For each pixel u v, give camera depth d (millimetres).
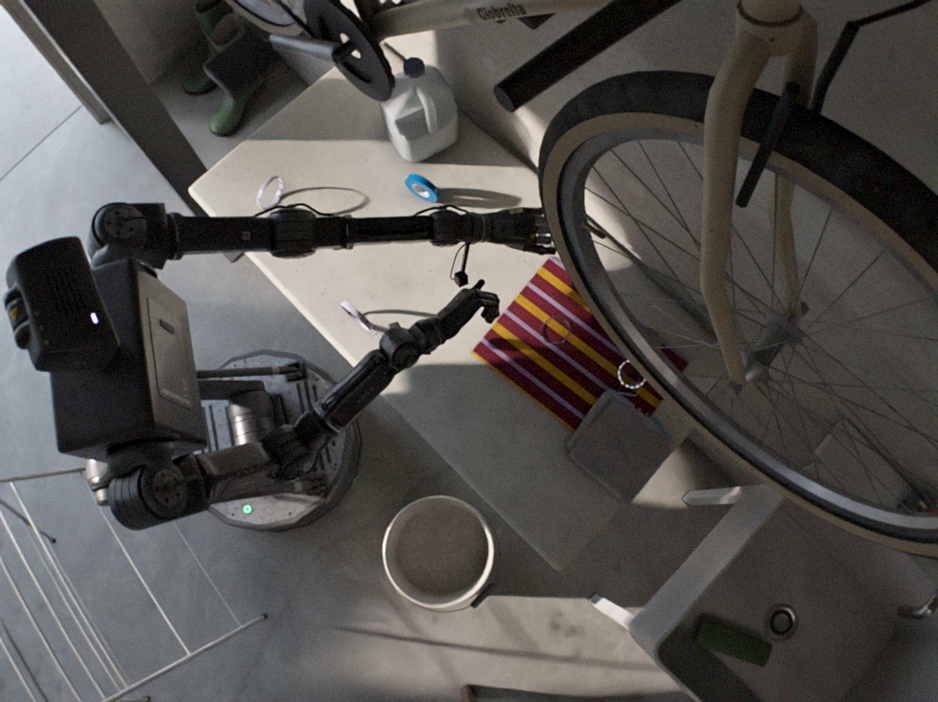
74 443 973
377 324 1538
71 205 2409
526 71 185
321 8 833
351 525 2148
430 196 1573
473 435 1481
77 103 2520
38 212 2402
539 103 1410
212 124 2434
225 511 1910
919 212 422
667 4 193
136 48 2349
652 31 994
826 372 1309
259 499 1920
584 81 1230
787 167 483
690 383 1012
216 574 2103
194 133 2481
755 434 1794
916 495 1315
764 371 714
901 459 1300
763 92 484
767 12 395
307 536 2138
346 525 2148
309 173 1627
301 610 2082
